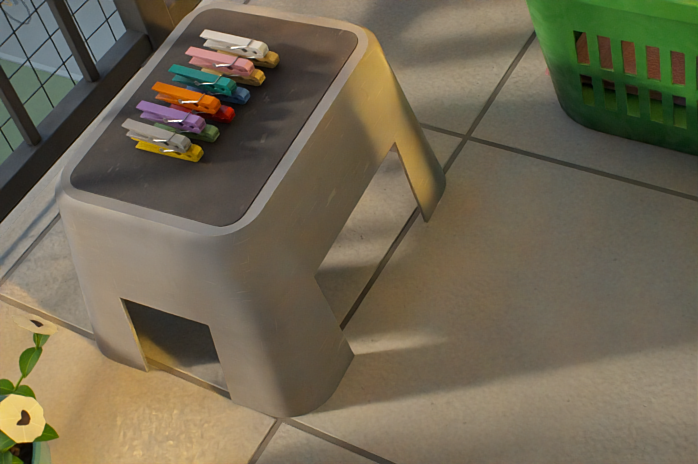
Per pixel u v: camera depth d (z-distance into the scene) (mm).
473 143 1285
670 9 1022
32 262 1300
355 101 1066
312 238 1035
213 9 1171
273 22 1138
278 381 1065
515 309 1127
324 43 1101
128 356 1161
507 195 1225
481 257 1177
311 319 1052
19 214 1361
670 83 1129
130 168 1040
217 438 1097
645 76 1139
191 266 996
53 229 1328
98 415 1143
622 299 1110
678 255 1130
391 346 1127
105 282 1085
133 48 1334
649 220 1166
